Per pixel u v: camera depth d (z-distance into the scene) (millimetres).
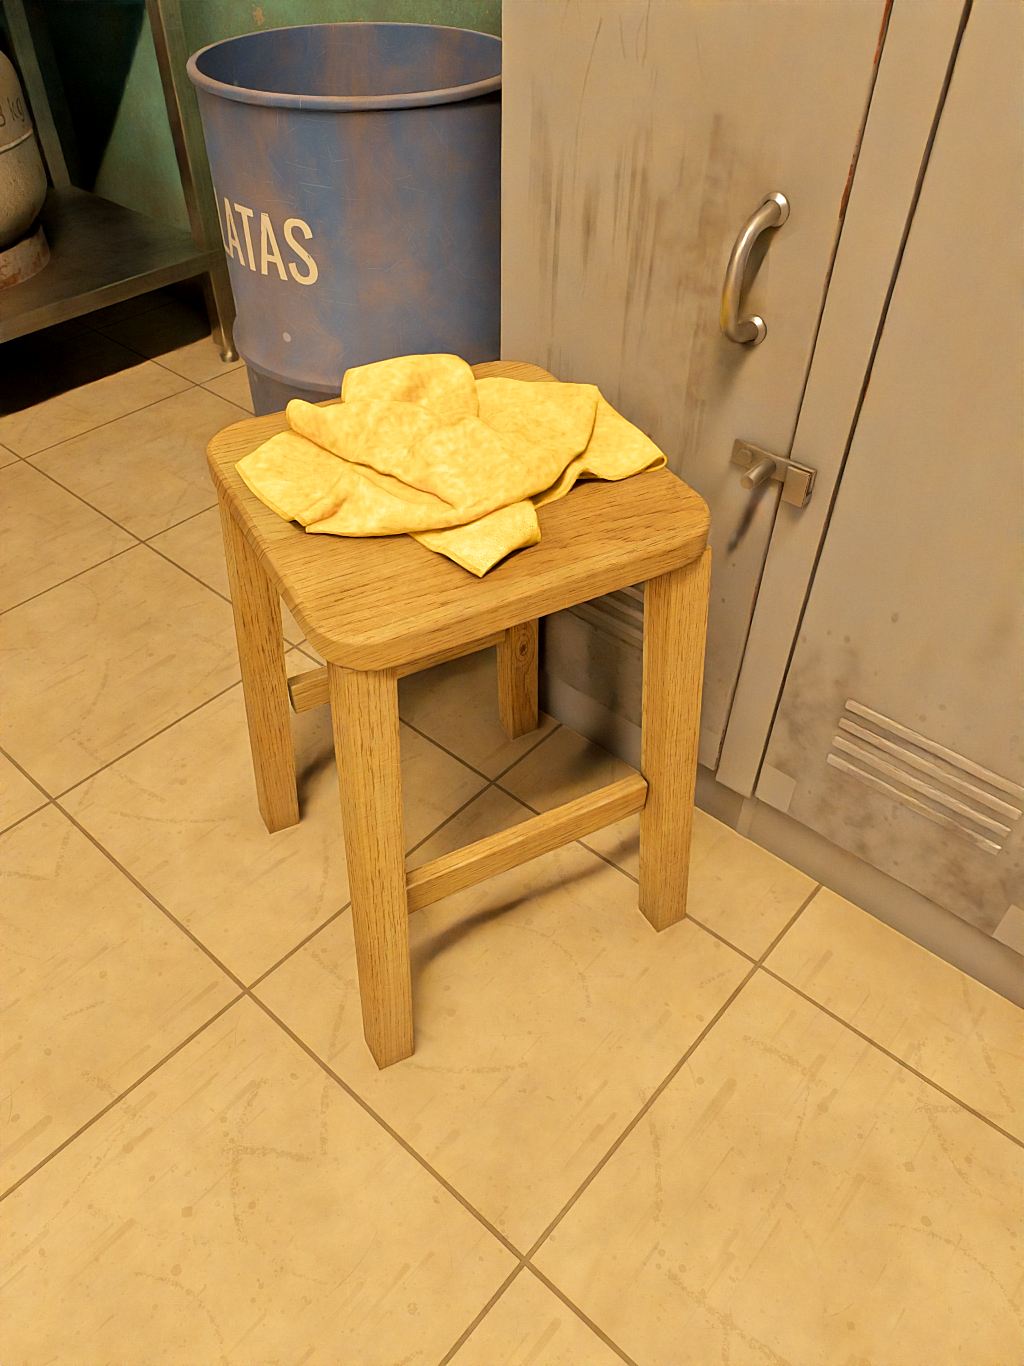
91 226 1727
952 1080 835
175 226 1857
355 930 754
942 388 622
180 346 1833
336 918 946
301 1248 738
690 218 678
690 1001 886
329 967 908
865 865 922
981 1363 687
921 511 676
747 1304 713
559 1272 727
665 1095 824
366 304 1045
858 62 558
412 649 571
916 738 775
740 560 806
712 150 642
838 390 671
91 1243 738
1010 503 631
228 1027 865
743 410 730
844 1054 851
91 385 1721
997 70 516
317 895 965
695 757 795
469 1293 717
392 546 620
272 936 931
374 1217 754
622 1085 830
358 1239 742
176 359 1795
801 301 655
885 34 545
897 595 723
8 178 1442
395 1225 750
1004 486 628
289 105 915
